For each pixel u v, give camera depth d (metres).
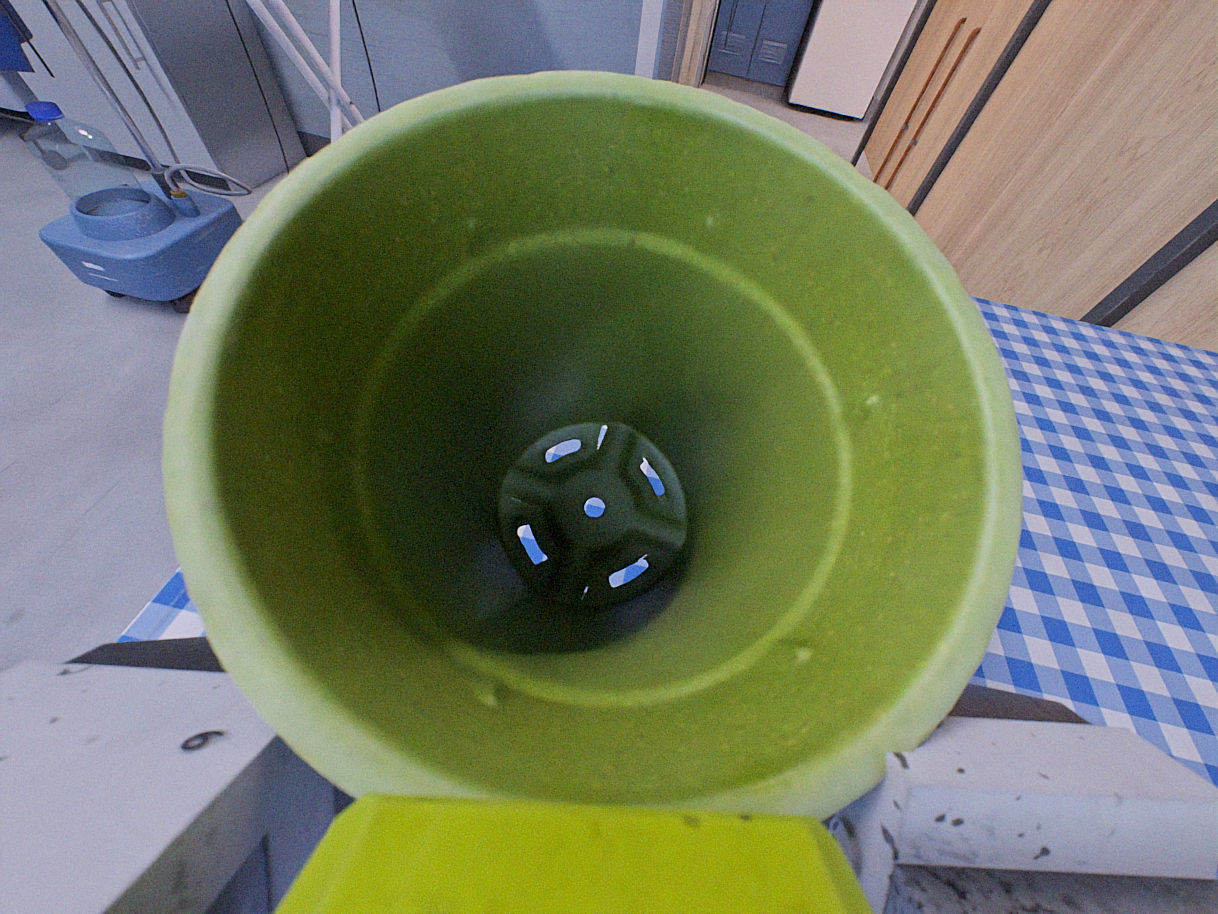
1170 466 0.330
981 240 1.271
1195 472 0.330
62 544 0.892
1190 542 0.289
